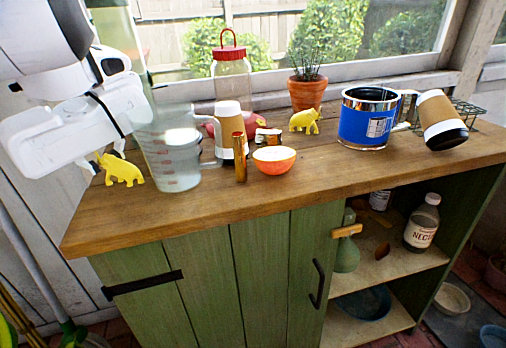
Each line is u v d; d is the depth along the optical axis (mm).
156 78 718
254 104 729
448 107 466
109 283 412
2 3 188
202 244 420
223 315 542
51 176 717
